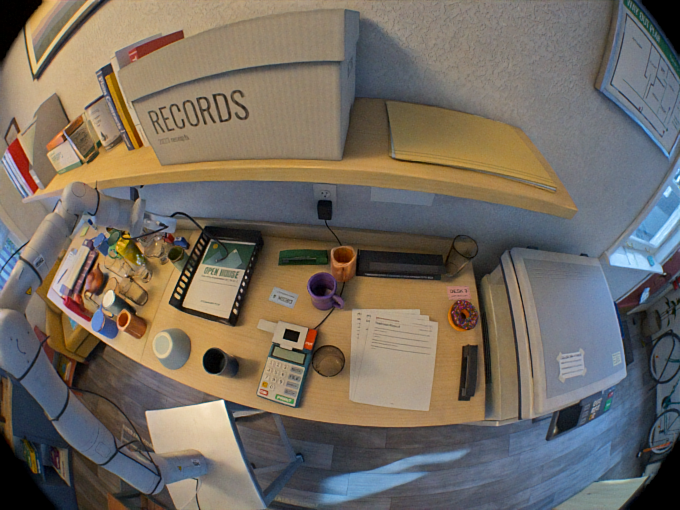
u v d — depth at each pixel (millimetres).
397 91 454
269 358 620
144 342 642
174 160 330
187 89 230
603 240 671
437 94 442
